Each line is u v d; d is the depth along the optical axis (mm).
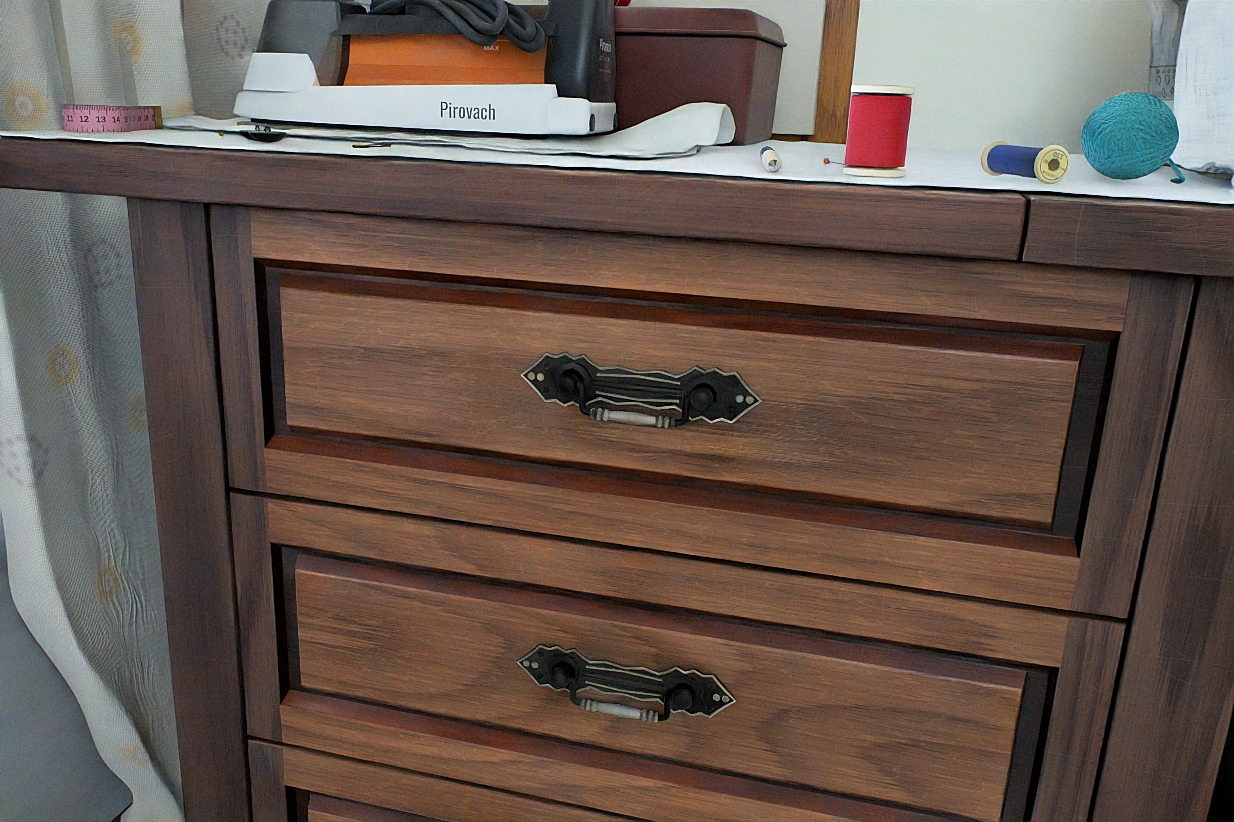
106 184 612
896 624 580
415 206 565
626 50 855
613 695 642
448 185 557
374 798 714
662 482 604
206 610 705
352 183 571
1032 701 581
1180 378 508
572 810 673
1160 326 504
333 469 650
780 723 617
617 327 577
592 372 586
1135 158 564
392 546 654
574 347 587
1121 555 538
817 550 581
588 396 591
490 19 701
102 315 895
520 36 682
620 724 646
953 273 522
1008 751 584
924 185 508
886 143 527
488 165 556
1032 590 555
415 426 627
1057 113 1044
